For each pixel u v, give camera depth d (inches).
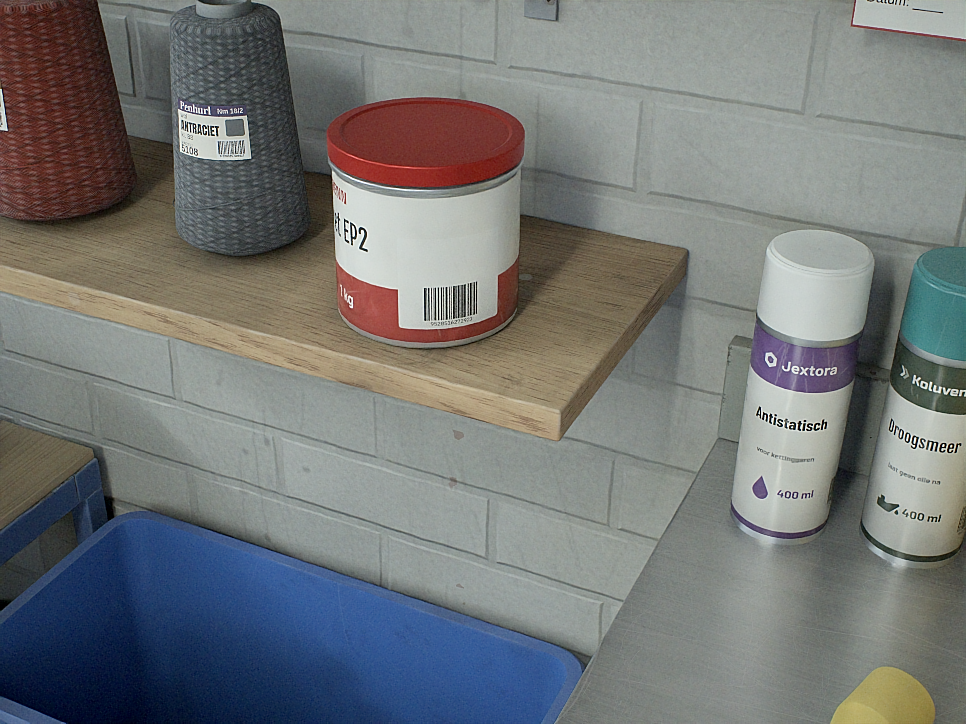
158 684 53.58
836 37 31.65
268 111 33.14
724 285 36.14
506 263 30.85
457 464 43.66
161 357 47.58
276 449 47.19
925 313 29.64
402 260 29.67
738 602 31.49
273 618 49.18
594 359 30.61
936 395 30.21
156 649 52.79
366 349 30.89
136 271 34.30
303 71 38.95
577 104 35.52
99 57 35.50
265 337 31.50
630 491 40.98
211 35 31.84
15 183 35.53
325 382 44.55
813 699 28.73
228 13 32.30
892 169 32.57
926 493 31.54
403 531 46.30
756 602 31.49
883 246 33.61
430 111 31.59
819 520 33.38
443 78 36.97
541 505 42.88
